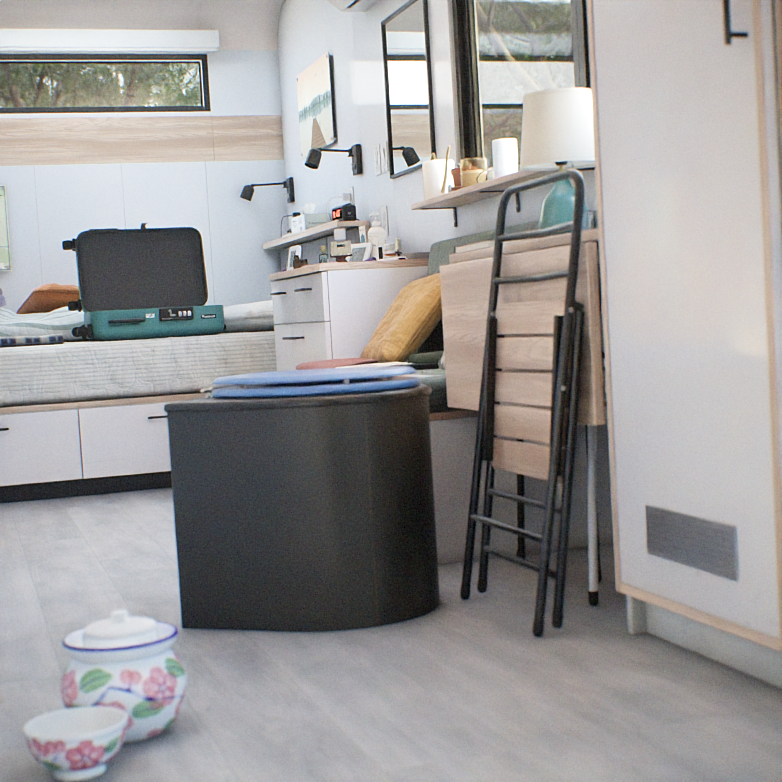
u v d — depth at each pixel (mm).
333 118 5786
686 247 2159
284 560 2653
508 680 2220
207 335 5251
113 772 1869
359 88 5396
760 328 1976
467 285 3076
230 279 6619
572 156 3155
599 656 2338
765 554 2008
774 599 1993
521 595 2877
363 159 5416
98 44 6298
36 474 5008
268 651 2514
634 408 2367
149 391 5156
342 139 5679
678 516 2242
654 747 1841
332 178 5871
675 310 2207
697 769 1744
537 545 3376
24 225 6308
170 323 5217
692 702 2037
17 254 6303
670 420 2249
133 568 3485
